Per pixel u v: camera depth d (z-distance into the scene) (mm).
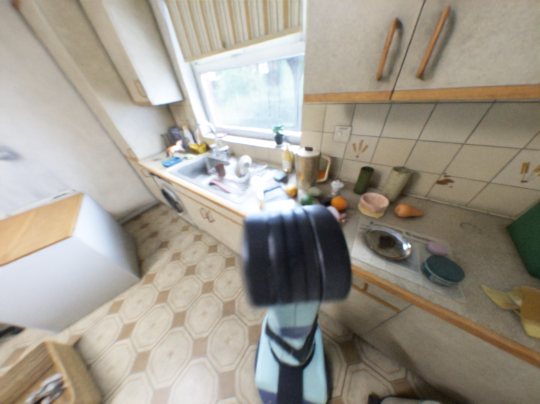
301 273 123
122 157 2056
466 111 595
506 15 314
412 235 667
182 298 1399
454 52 371
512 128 557
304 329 279
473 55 359
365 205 768
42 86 1445
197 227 2030
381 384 918
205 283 1484
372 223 739
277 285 125
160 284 1519
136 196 2319
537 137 539
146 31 1192
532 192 612
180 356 1099
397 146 777
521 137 557
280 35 832
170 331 1217
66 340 1238
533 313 413
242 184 1110
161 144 1850
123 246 1641
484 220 694
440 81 406
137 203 2358
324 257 124
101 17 1088
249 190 1069
